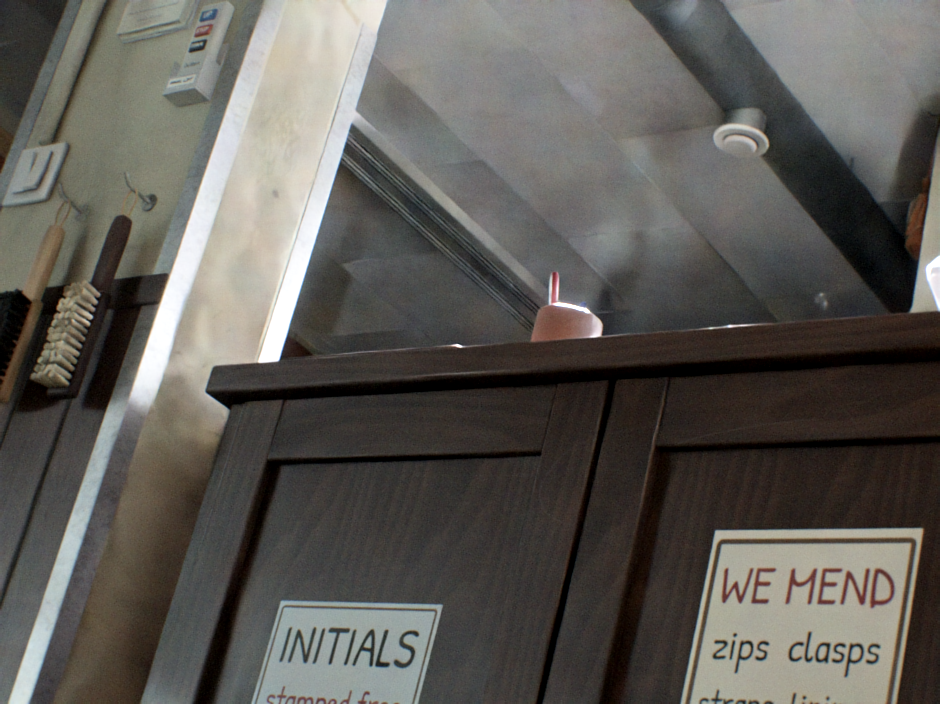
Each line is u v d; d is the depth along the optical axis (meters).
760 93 4.646
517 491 1.881
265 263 2.378
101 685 2.119
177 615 2.060
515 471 1.895
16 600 2.127
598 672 1.709
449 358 1.970
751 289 6.001
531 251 6.120
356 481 2.010
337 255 6.476
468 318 6.674
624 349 1.844
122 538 2.159
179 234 2.271
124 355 2.225
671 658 1.690
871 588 1.610
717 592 1.695
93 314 2.231
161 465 2.215
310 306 6.897
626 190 5.635
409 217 5.938
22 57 5.770
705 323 6.279
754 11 4.708
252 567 2.036
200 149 2.329
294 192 2.430
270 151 2.398
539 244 6.065
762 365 1.764
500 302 6.306
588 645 1.729
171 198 2.318
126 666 2.151
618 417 1.835
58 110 2.533
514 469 1.896
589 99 5.244
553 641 1.762
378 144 5.668
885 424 1.664
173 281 2.246
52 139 2.524
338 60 2.515
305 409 2.086
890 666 1.566
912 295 5.326
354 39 2.544
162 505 2.212
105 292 2.243
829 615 1.621
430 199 5.879
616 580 1.746
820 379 1.726
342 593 1.947
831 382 1.717
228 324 2.319
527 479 1.881
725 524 1.725
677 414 1.798
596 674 1.709
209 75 2.370
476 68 5.241
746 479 1.736
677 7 4.385
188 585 2.058
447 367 1.966
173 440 2.233
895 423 1.659
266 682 1.946
